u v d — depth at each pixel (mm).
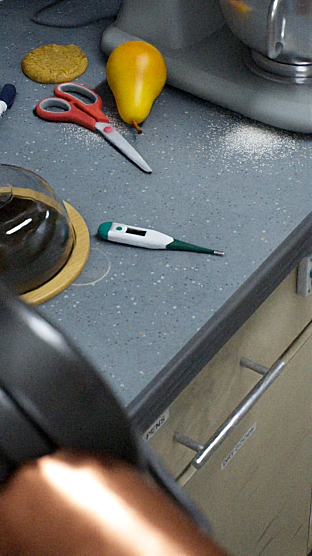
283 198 1259
